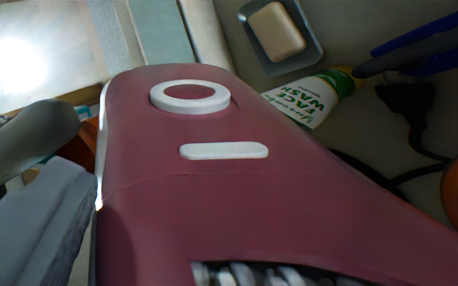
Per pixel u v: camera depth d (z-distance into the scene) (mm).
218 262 81
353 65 397
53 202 55
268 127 91
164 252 57
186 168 77
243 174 72
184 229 60
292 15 431
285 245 54
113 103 127
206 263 82
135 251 59
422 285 52
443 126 369
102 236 69
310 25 420
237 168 74
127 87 136
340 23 396
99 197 82
